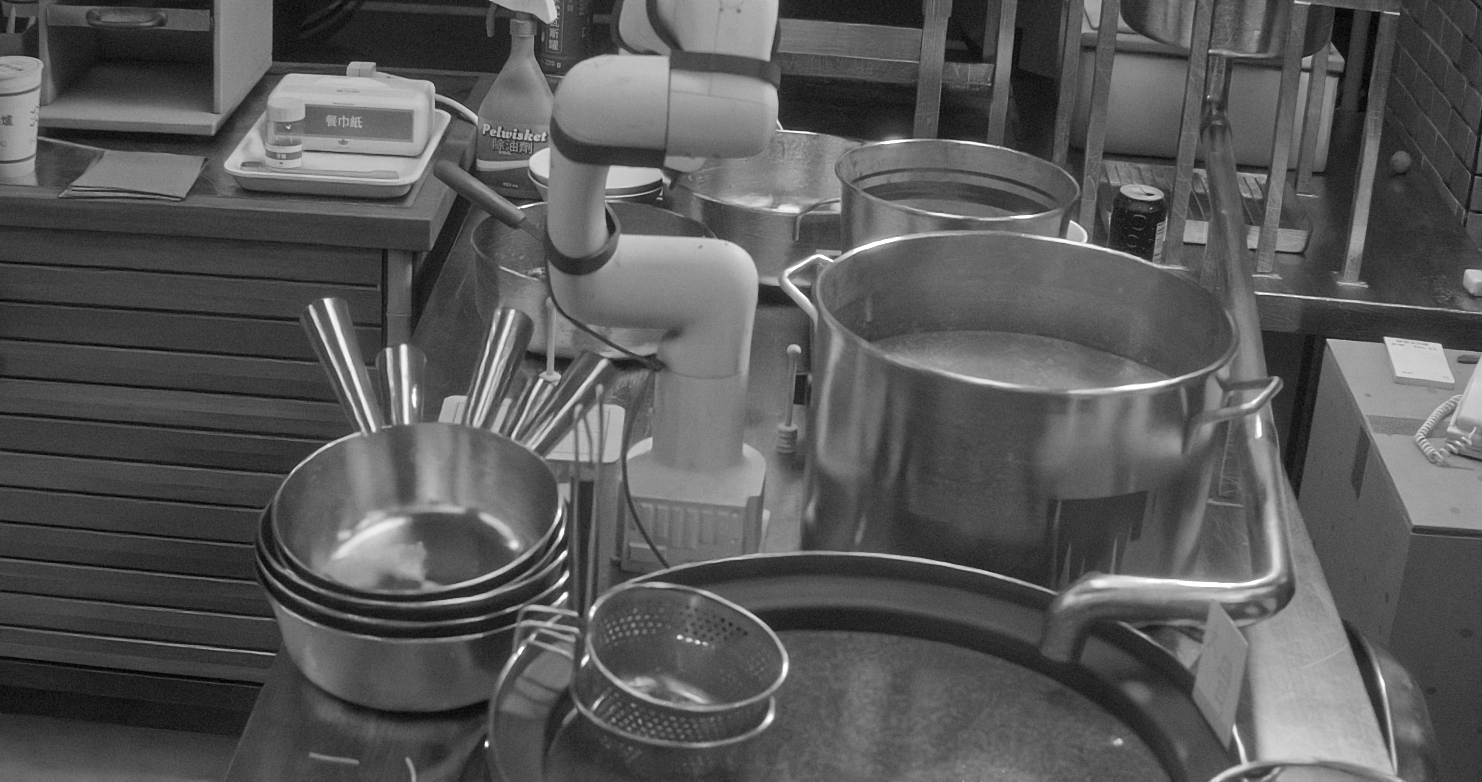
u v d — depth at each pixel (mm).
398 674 1781
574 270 1957
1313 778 1505
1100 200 2996
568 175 1882
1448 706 2388
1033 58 6087
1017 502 1925
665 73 1845
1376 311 2810
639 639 1803
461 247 2764
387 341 2826
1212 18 2780
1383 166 3326
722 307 1999
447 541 1933
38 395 2874
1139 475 1938
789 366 2277
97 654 3029
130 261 2795
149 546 2958
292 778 1730
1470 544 2308
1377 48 2741
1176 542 2008
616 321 2008
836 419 2003
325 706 1827
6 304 2825
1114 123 3248
